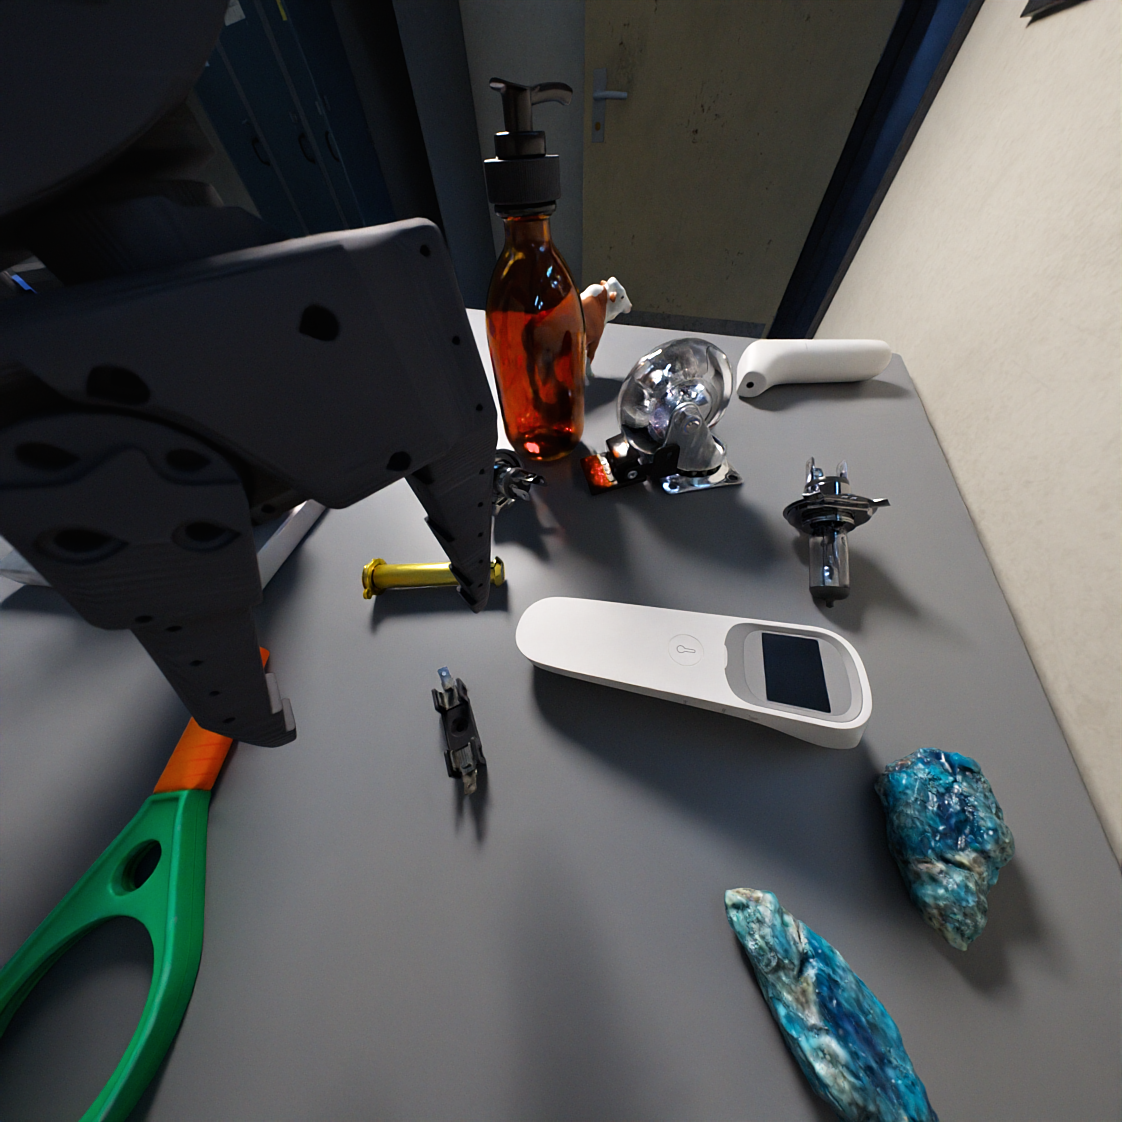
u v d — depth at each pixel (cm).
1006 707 14.9
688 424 19.7
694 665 13.0
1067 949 10.6
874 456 26.1
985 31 46.5
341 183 187.2
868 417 29.5
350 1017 10.3
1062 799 12.8
